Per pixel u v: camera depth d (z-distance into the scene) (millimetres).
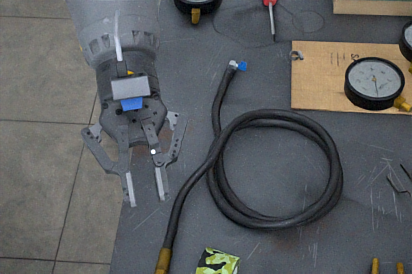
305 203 1087
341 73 1252
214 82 1254
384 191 1097
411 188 1099
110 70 817
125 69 756
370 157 1139
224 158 1146
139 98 795
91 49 830
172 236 1042
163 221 1074
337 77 1246
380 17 1348
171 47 1313
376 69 1216
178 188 1112
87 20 827
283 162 1138
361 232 1052
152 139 814
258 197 1097
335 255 1029
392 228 1055
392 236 1047
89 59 839
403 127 1177
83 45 839
